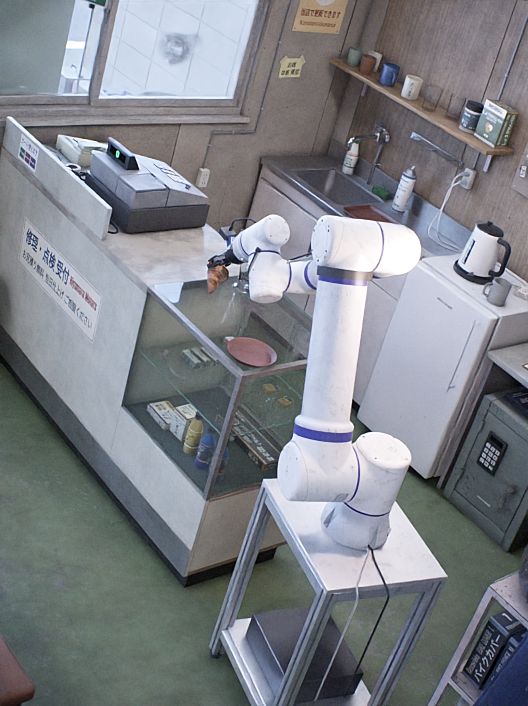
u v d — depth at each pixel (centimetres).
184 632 357.8
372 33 518.0
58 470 412.5
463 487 455.5
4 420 429.7
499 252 478.5
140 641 349.1
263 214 529.9
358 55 508.1
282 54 499.7
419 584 298.4
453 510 457.6
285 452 292.7
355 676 327.0
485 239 442.7
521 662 257.5
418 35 496.3
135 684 332.9
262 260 334.8
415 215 511.6
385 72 493.4
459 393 443.3
